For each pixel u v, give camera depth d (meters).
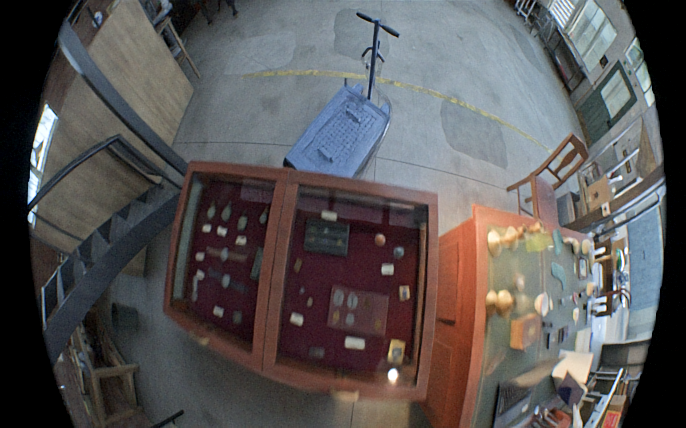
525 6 2.765
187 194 0.636
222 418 1.082
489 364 0.575
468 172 1.633
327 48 2.023
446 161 1.656
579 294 0.581
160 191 1.369
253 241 0.713
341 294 0.659
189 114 1.857
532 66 2.305
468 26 2.347
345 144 1.482
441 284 1.034
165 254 1.428
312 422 1.138
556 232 0.697
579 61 1.482
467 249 0.811
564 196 1.403
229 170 0.644
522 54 2.365
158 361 1.132
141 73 0.991
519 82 2.077
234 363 1.231
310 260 0.698
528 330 0.519
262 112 1.793
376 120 1.539
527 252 0.685
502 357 0.542
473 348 0.599
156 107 1.348
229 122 1.780
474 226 0.731
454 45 2.136
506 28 2.588
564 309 0.585
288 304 0.659
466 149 1.694
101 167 0.691
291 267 0.691
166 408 0.992
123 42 0.603
